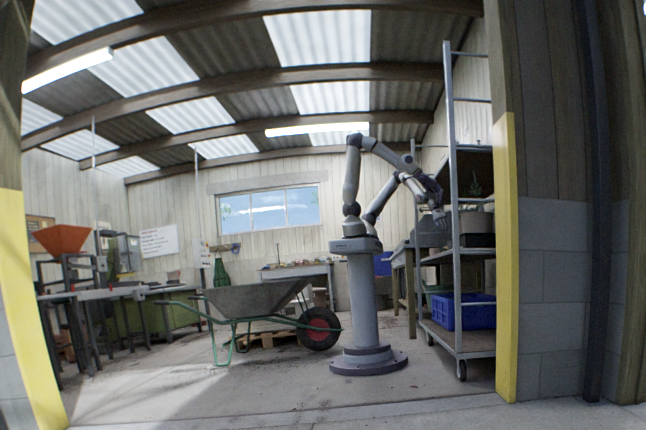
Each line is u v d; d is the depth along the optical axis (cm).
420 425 131.0
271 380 199.0
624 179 115.1
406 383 182.3
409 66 300.4
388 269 543.4
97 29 149.1
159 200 489.4
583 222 130.5
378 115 409.0
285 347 299.4
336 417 142.0
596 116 106.4
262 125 387.5
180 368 243.3
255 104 350.0
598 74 100.7
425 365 216.0
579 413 132.6
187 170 476.8
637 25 89.6
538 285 135.4
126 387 197.5
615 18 91.2
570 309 140.7
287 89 328.8
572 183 125.0
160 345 372.1
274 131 393.1
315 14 211.9
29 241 277.8
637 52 93.5
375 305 210.8
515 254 128.7
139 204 483.3
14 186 91.5
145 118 308.6
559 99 113.8
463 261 275.8
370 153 531.7
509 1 98.2
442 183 201.6
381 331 355.3
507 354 143.6
